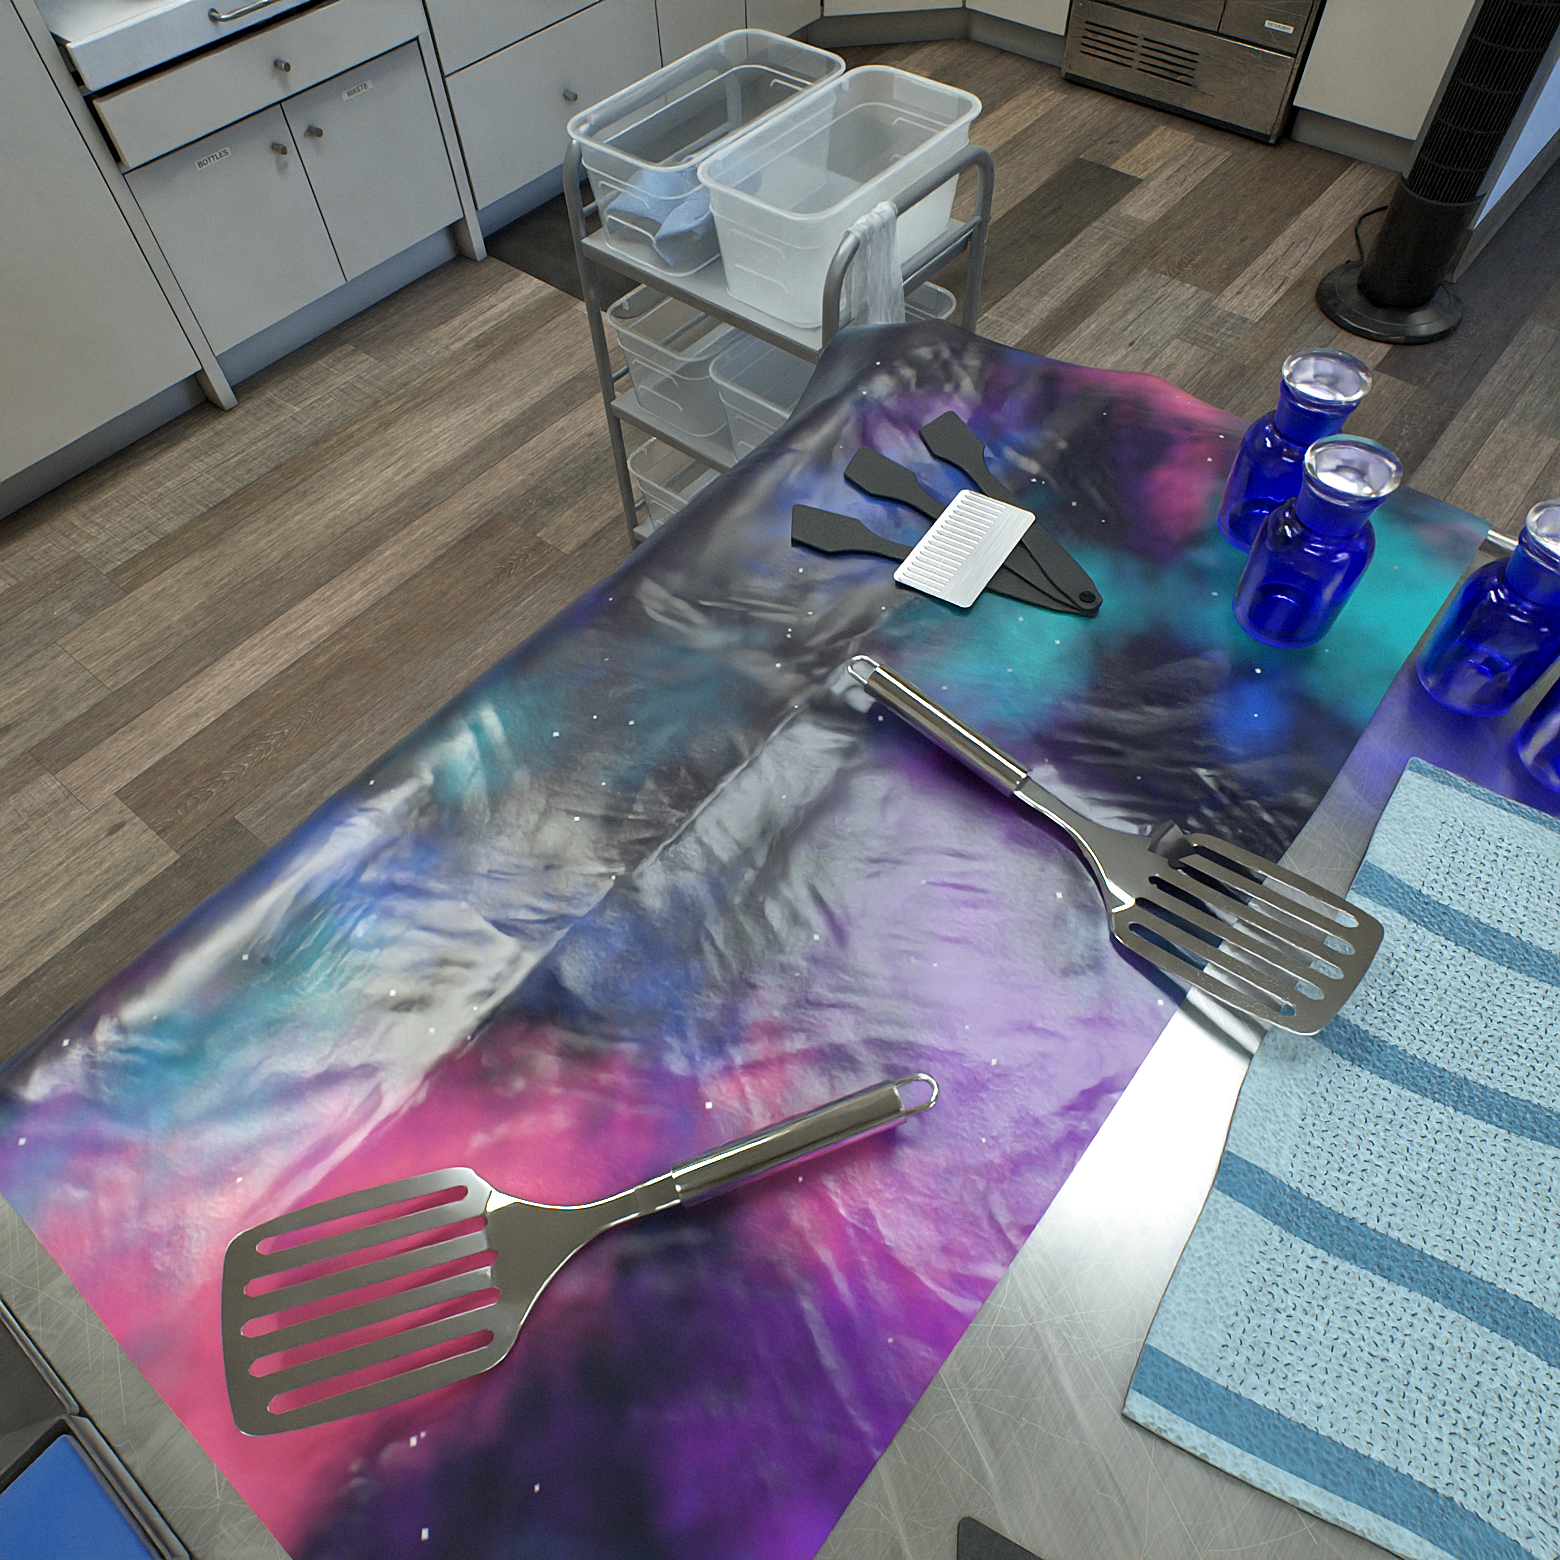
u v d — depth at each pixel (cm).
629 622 63.8
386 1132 47.5
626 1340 42.9
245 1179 46.7
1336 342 225.7
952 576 65.0
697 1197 44.5
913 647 62.6
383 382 225.5
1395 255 218.7
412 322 237.2
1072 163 268.6
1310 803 56.2
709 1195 44.6
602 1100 48.3
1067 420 73.4
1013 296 237.5
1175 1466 40.2
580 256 139.9
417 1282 44.3
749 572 66.2
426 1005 51.0
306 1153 47.2
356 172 217.2
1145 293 237.0
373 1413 41.7
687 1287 44.0
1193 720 59.3
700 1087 48.5
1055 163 268.8
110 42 171.0
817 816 56.4
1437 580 64.7
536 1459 40.7
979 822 55.8
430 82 219.2
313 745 173.1
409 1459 40.8
